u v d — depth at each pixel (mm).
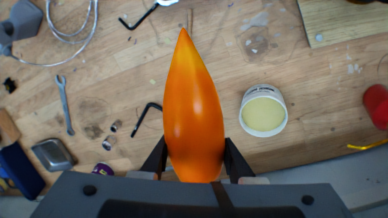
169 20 482
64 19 517
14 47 585
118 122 630
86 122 668
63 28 530
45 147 773
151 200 104
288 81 501
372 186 463
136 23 492
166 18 481
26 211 931
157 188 112
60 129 708
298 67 481
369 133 520
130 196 105
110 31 516
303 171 601
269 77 505
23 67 615
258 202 107
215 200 107
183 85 156
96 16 491
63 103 644
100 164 731
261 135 510
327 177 550
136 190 109
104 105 624
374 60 433
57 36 533
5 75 647
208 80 162
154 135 642
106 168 726
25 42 569
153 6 467
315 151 576
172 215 77
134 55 536
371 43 418
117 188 109
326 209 101
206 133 165
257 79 513
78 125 681
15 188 1014
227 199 91
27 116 716
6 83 634
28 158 843
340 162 568
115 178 116
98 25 513
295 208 84
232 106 557
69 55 566
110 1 479
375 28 385
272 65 491
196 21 474
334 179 534
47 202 91
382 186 426
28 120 725
